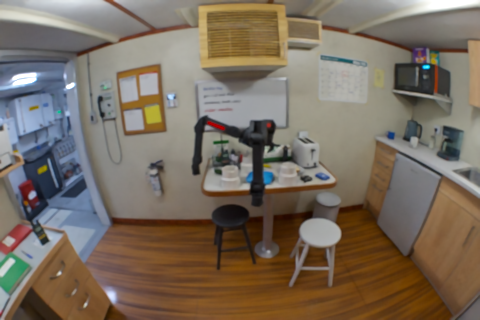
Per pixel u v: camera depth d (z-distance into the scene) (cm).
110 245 166.1
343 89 161.3
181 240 181.8
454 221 80.1
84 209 223.2
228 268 149.6
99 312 83.8
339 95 163.3
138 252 162.1
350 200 206.1
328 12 107.4
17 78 110.9
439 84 106.1
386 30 115.0
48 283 53.5
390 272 119.3
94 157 173.8
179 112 163.9
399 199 142.7
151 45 140.7
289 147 165.1
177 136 171.5
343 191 200.8
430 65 101.1
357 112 169.6
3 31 32.4
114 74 146.6
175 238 184.3
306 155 147.3
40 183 216.3
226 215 148.2
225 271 146.6
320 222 132.6
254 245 174.5
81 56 135.3
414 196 123.4
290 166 133.2
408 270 114.2
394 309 86.9
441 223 92.8
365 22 110.4
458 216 76.9
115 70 145.4
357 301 104.1
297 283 130.4
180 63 148.8
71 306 62.6
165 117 164.7
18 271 40.8
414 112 167.1
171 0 87.1
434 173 102.6
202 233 192.3
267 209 148.8
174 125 167.8
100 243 166.6
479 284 41.0
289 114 168.8
